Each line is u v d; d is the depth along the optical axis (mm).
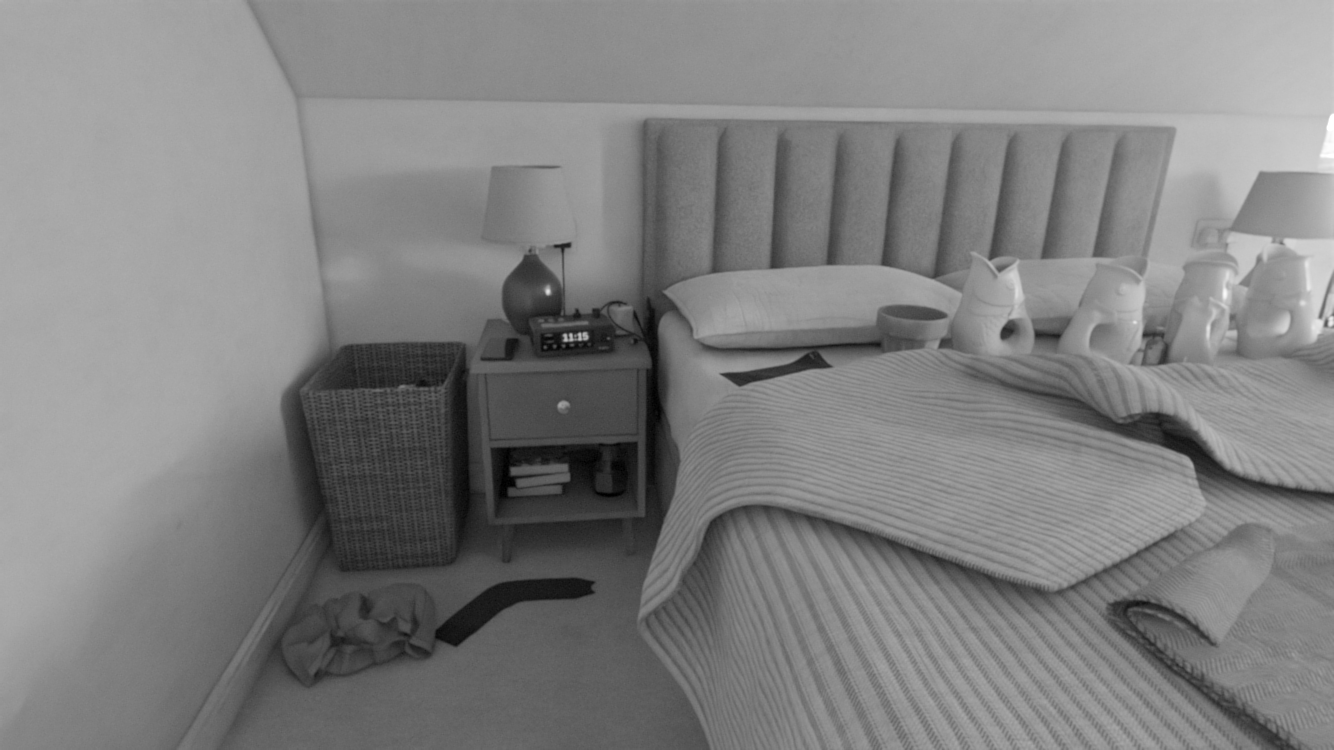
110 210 1090
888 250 2126
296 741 1358
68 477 983
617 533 2053
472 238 2028
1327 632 705
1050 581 743
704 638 1143
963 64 1924
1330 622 720
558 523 2098
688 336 1749
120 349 1104
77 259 1013
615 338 1896
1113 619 723
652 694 1482
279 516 1679
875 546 862
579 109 1958
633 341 1841
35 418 926
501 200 1765
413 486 1792
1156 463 979
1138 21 1829
